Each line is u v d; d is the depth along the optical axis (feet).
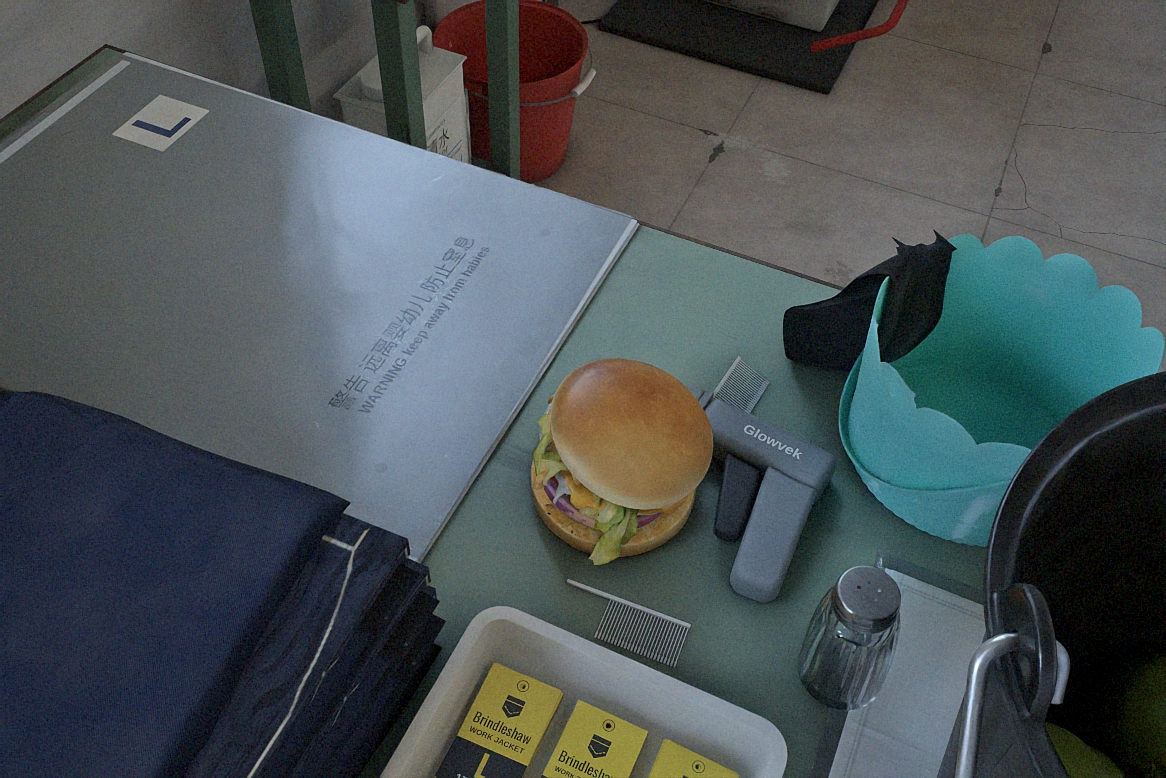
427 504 2.378
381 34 4.564
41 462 2.029
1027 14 8.533
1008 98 7.779
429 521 2.350
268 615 1.814
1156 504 1.703
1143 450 1.591
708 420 2.313
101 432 2.069
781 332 2.787
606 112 7.498
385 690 1.996
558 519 2.314
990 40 8.270
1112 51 8.226
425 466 2.445
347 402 2.560
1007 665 1.237
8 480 2.002
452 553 2.322
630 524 2.223
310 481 2.407
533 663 2.150
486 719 2.045
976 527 2.315
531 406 2.596
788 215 6.855
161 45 4.684
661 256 2.958
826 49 7.994
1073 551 1.714
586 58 7.920
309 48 5.700
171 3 4.653
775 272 2.933
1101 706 1.879
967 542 2.374
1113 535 1.734
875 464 2.399
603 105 7.550
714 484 2.466
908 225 6.834
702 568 2.321
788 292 2.885
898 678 2.168
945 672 2.180
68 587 1.847
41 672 1.740
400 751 1.956
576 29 6.678
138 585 1.851
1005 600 1.273
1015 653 1.229
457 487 2.411
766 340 2.767
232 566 1.873
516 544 2.343
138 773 1.637
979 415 2.611
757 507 2.333
